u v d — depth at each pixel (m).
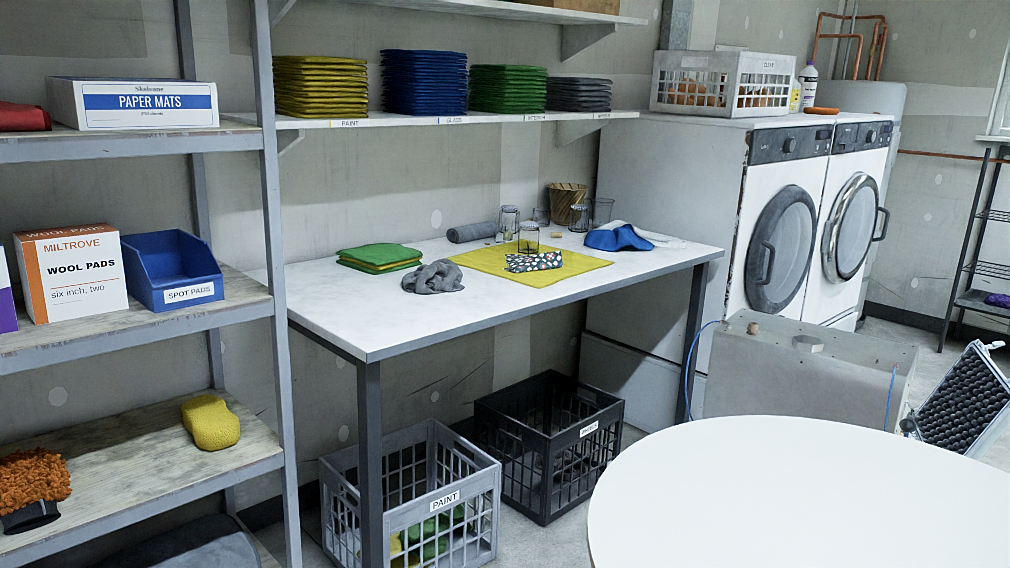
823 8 4.107
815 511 1.179
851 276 3.266
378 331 1.583
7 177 1.558
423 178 2.365
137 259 1.465
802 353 1.686
